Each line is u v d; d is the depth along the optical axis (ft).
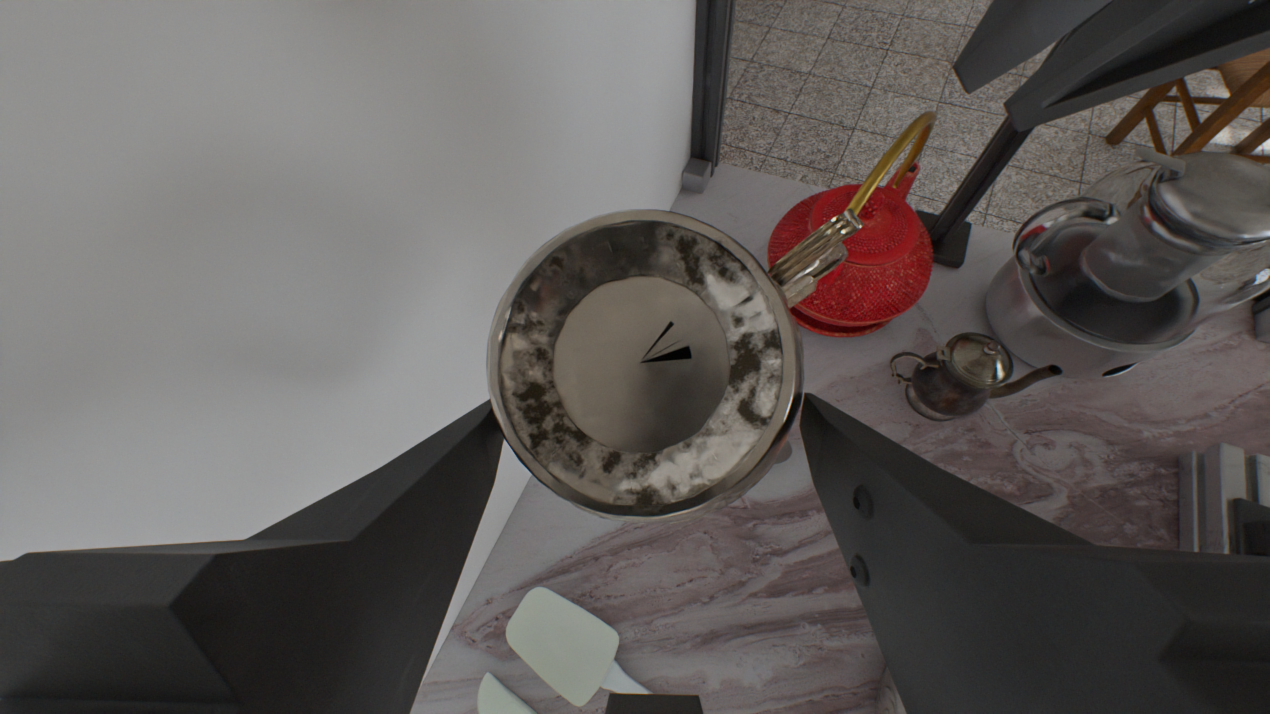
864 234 1.452
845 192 1.545
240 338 0.569
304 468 0.721
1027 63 6.418
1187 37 0.315
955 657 0.241
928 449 1.517
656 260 0.355
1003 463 1.480
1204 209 1.093
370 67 0.604
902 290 1.470
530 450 0.340
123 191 0.431
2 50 0.346
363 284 0.707
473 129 0.807
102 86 0.397
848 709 1.251
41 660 0.174
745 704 1.274
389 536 0.268
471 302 0.965
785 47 6.986
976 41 0.359
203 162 0.478
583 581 1.436
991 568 0.214
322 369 0.691
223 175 0.498
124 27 0.397
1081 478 1.442
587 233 0.346
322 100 0.564
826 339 1.710
